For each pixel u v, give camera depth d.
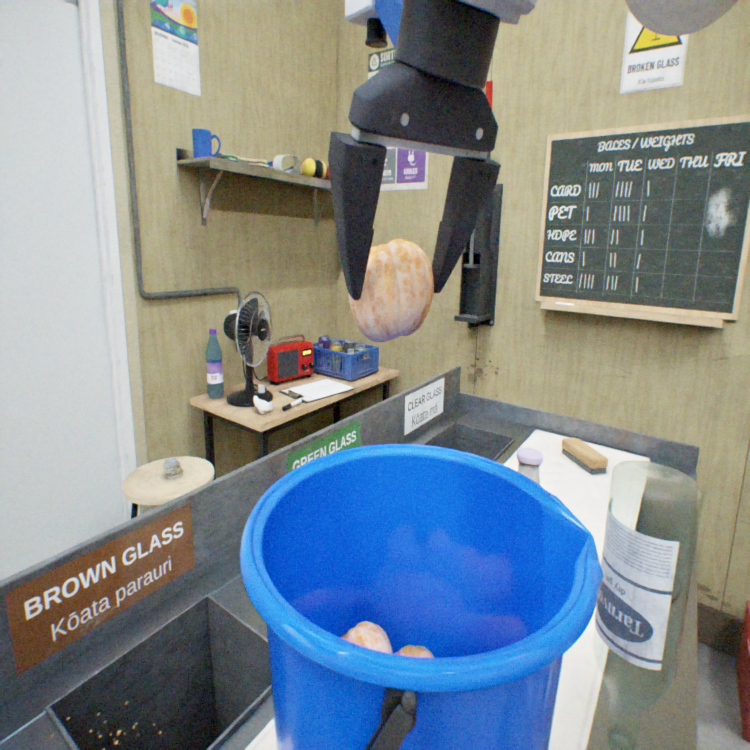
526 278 2.223
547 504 0.394
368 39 0.325
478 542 0.466
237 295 2.294
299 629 0.254
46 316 1.671
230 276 2.246
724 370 1.819
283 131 2.420
